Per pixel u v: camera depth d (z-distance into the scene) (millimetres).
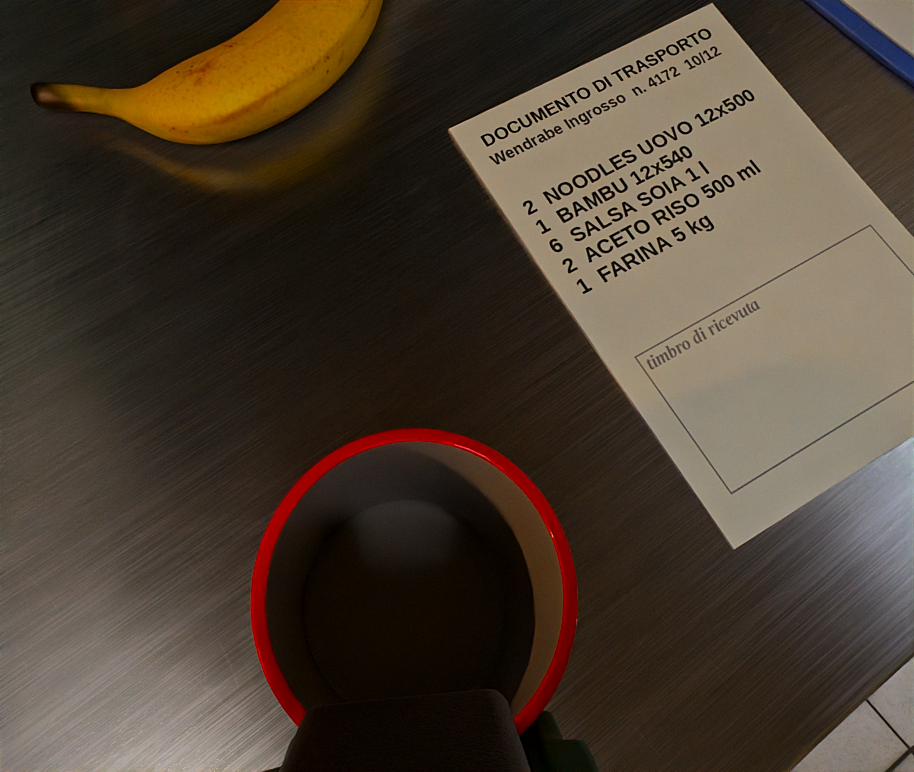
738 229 332
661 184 338
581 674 270
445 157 339
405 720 107
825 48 370
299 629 247
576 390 305
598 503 290
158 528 279
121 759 254
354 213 327
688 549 286
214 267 315
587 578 281
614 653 273
